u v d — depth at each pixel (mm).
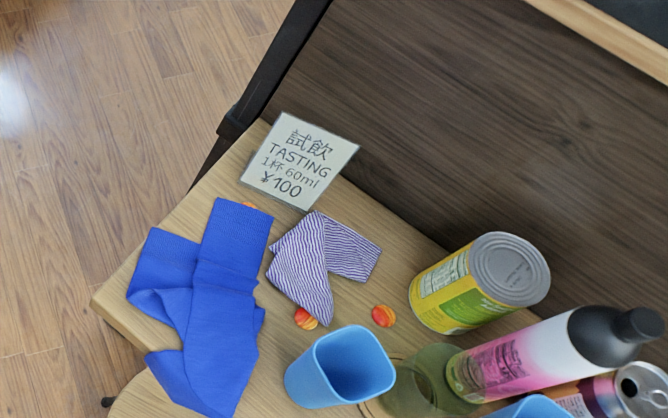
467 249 643
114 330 1655
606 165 560
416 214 745
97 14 2029
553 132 572
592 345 522
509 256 635
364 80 670
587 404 590
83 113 1894
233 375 675
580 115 547
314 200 740
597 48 504
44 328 1653
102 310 719
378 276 733
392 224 758
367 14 617
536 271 630
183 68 1961
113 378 1610
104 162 1835
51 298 1683
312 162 708
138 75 1948
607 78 514
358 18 626
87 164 1831
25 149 1845
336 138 676
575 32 507
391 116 677
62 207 1780
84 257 1727
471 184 667
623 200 571
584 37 505
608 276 632
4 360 1620
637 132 526
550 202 620
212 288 706
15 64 1952
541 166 602
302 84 729
